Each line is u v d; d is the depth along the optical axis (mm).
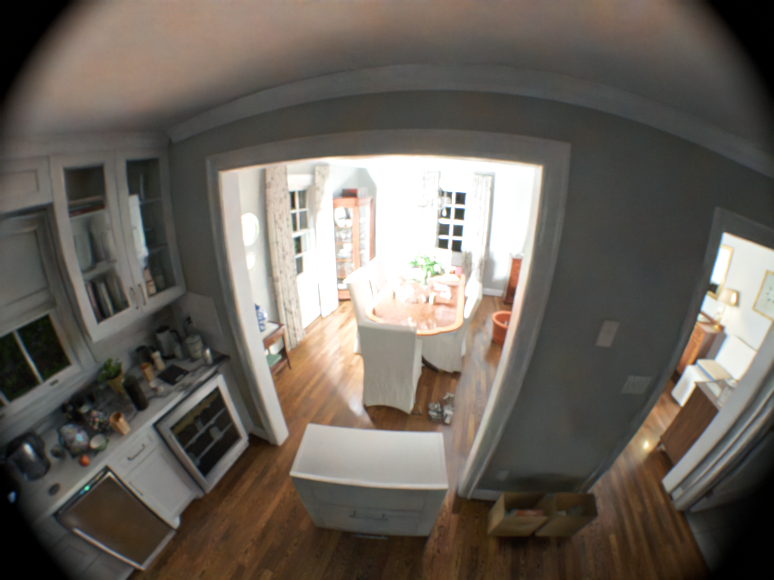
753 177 446
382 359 2253
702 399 1187
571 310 961
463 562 1122
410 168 4719
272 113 996
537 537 1194
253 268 2661
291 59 655
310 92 902
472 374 2961
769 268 1157
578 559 952
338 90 880
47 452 564
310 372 2941
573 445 1194
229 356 1688
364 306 3194
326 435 1324
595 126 688
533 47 499
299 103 947
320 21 456
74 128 556
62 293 852
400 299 3054
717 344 1844
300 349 3355
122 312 1108
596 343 952
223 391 1619
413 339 2047
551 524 1122
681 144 568
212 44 450
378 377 2381
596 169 747
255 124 1035
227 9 325
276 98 939
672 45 245
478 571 1048
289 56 631
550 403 1139
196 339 1584
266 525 1299
